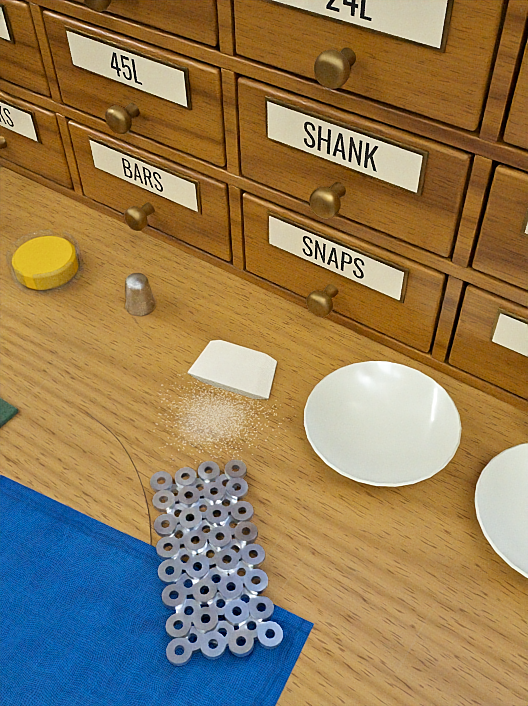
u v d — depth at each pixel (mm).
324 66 326
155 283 486
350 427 405
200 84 400
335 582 350
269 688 318
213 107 405
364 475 380
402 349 440
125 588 348
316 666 325
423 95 327
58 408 420
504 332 383
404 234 383
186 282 487
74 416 416
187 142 434
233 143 415
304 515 374
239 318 464
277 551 361
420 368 436
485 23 293
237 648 322
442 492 381
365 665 325
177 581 346
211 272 493
